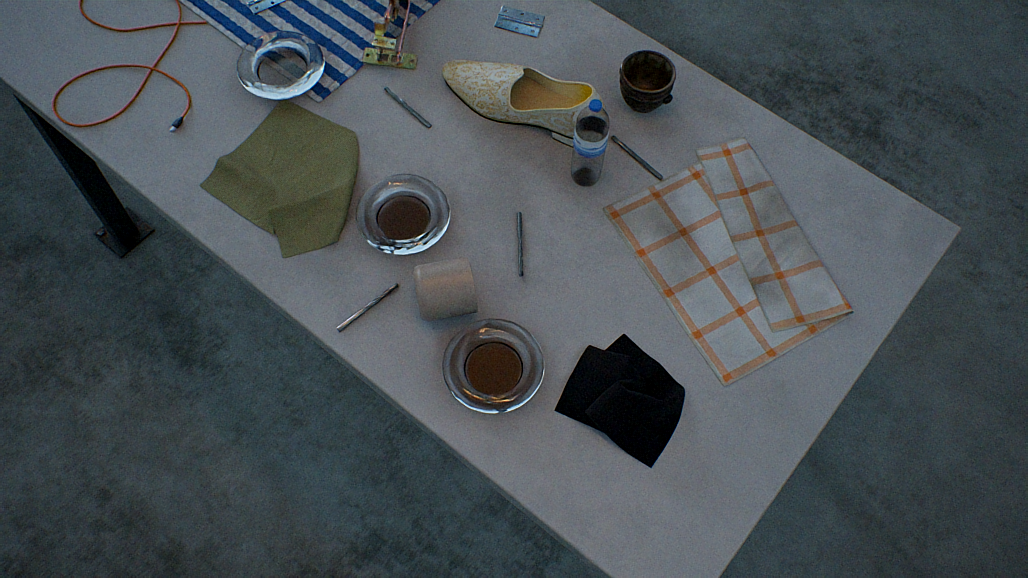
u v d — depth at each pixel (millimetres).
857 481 2042
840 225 1449
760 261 1413
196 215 1428
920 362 2179
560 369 1325
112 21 1603
